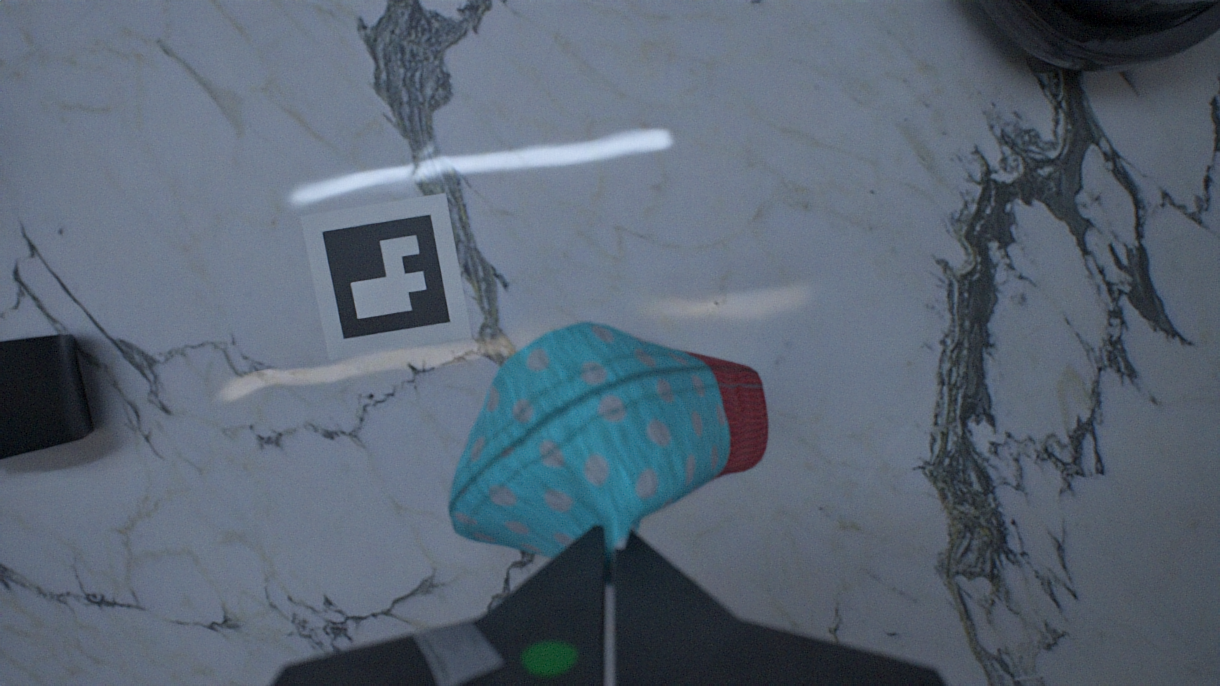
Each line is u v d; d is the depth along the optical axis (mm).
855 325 292
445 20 274
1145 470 302
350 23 273
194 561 292
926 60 282
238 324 283
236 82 274
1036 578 305
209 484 289
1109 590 307
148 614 293
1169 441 301
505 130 279
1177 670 312
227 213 279
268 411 287
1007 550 304
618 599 92
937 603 305
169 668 296
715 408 157
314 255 281
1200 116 288
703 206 285
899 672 73
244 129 276
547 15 275
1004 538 303
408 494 292
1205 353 298
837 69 281
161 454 287
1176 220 292
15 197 275
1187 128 289
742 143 283
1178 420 301
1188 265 294
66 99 272
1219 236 293
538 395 129
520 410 131
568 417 124
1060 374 297
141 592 292
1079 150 288
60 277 279
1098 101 286
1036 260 292
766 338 291
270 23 272
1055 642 309
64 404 254
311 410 287
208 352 284
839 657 75
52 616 292
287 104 275
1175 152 289
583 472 119
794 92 282
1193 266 294
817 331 291
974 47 282
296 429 288
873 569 302
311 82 275
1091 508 303
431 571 296
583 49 277
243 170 277
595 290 287
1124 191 290
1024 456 300
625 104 280
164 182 277
